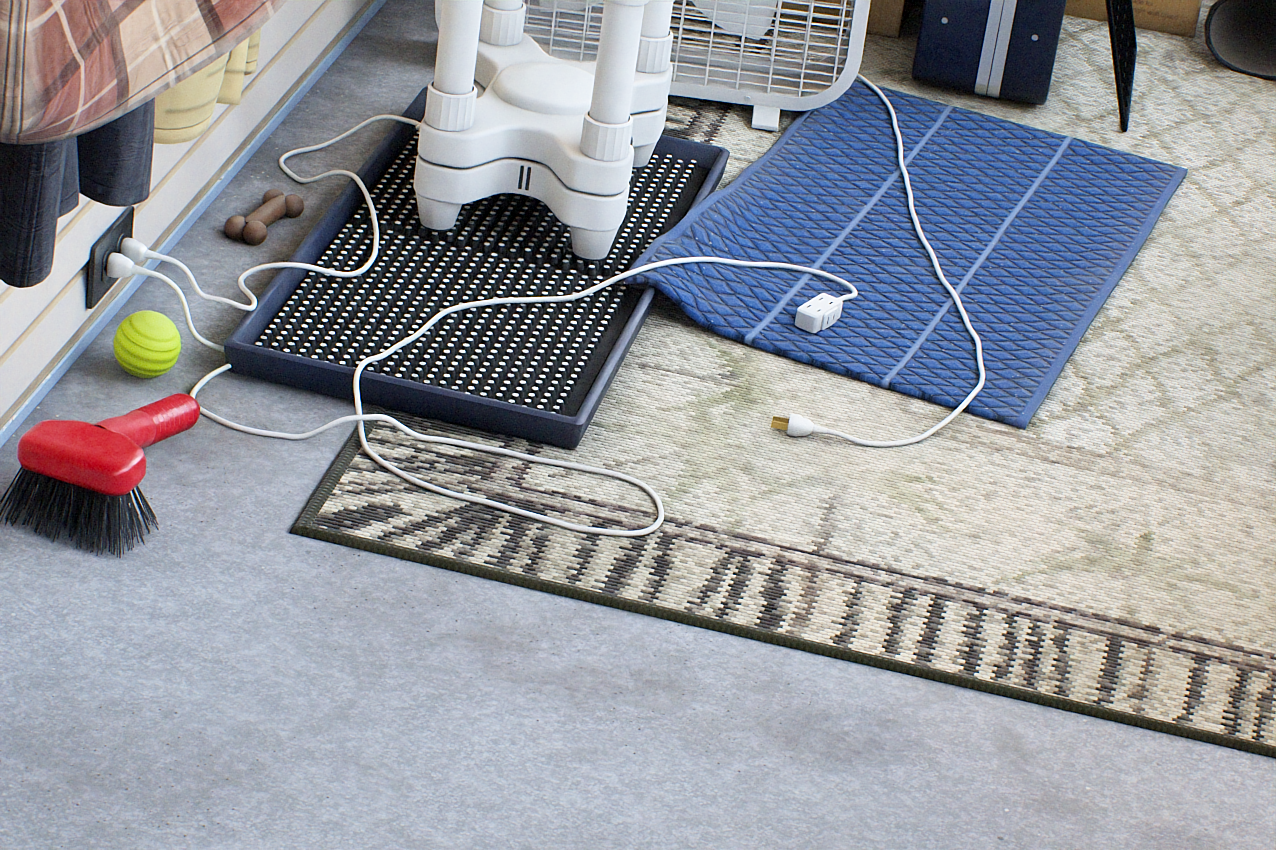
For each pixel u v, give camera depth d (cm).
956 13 434.3
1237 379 379.2
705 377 363.3
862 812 296.7
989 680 317.5
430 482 336.3
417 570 322.6
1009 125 432.3
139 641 305.8
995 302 387.3
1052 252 401.2
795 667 316.1
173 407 333.7
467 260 377.4
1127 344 383.4
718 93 424.6
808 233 397.0
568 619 318.4
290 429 343.2
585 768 297.3
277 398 348.4
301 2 406.0
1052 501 349.1
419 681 306.0
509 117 379.9
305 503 330.8
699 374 363.7
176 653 304.9
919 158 420.4
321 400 349.3
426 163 376.8
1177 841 298.8
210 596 313.9
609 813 291.8
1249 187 427.4
